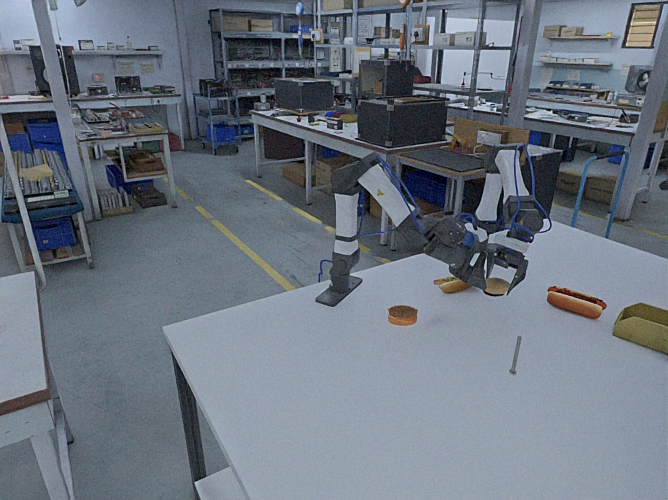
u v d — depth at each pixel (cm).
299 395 105.1
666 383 110.0
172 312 286.8
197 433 143.2
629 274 162.5
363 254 368.5
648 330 121.3
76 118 468.1
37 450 118.6
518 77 390.1
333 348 121.4
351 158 544.1
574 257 175.1
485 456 90.0
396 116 349.6
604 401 104.2
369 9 462.7
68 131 395.9
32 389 111.4
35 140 615.9
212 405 102.0
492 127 339.2
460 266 129.6
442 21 441.1
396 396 105.1
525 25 375.1
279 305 141.1
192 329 128.9
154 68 729.6
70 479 156.5
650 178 486.7
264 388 107.1
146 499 169.4
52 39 368.7
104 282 321.8
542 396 105.5
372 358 117.7
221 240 392.1
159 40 720.0
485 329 130.2
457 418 99.1
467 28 633.8
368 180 127.7
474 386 108.4
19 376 115.7
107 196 437.5
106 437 195.8
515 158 137.1
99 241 387.8
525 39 377.7
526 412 100.9
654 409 102.0
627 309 132.7
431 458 89.4
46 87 611.3
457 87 413.7
